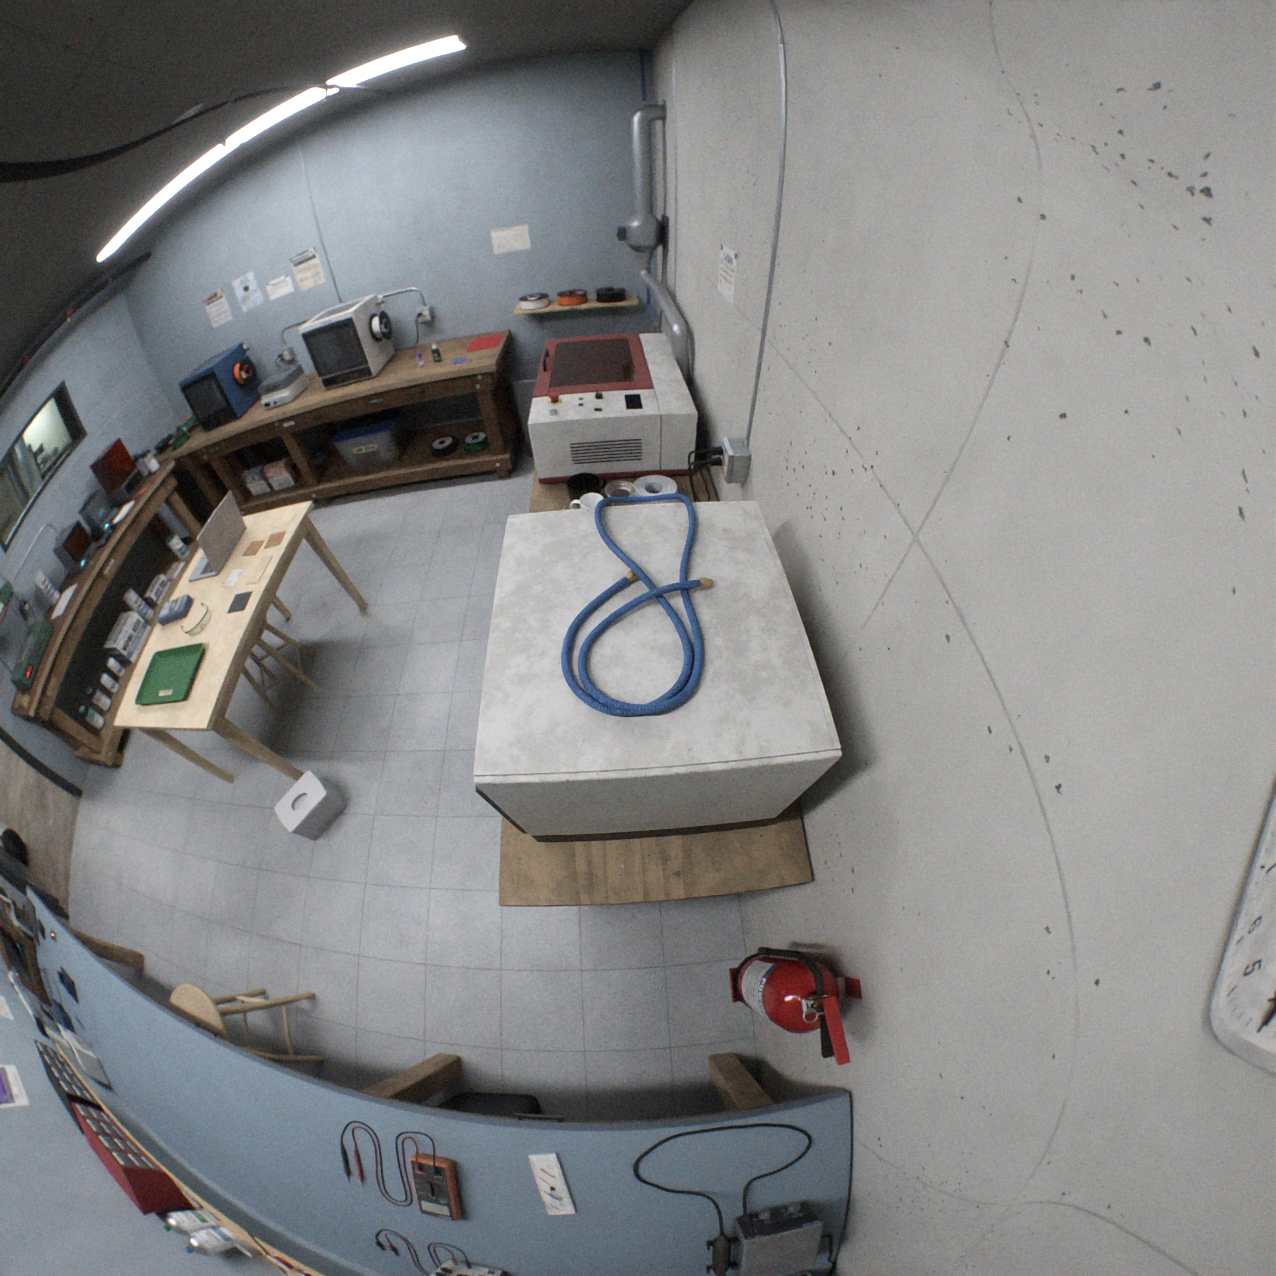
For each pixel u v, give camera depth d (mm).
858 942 683
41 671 1246
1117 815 228
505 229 2133
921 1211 198
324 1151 481
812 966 658
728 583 774
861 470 642
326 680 2191
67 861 1432
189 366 2339
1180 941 103
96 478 1801
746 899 1511
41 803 1618
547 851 964
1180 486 150
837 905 784
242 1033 1170
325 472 3039
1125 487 210
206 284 1849
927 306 396
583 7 430
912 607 553
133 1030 502
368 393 2349
